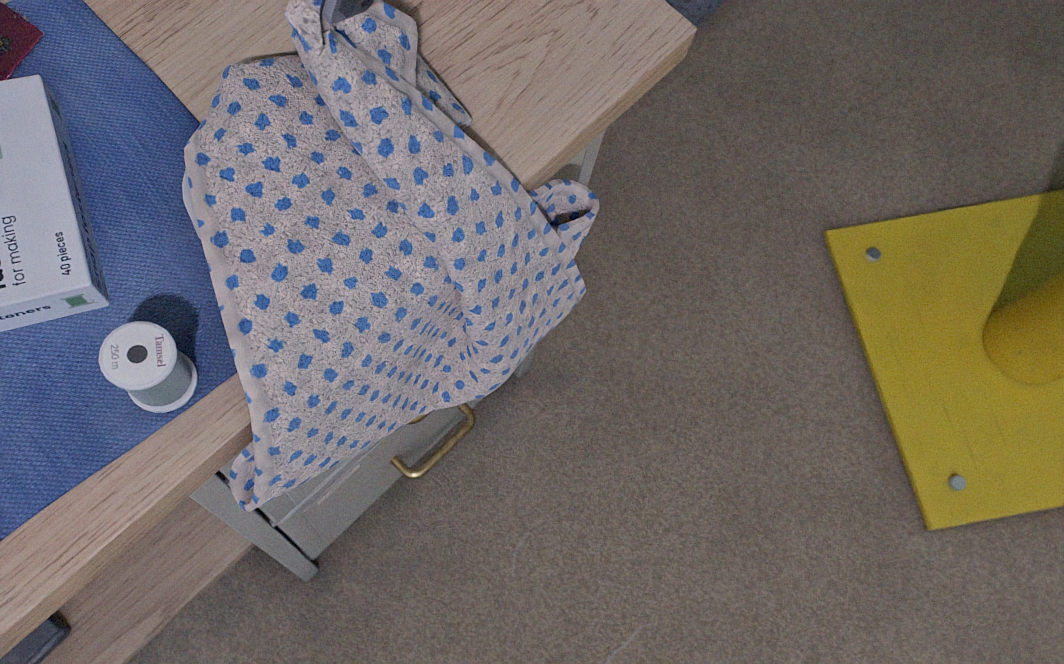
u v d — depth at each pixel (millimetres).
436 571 1212
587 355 1321
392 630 1185
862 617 1241
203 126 517
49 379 496
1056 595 1273
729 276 1378
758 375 1334
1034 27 1557
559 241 592
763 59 1500
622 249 1377
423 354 591
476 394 639
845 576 1256
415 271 523
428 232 509
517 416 1285
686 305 1358
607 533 1245
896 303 1373
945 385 1339
